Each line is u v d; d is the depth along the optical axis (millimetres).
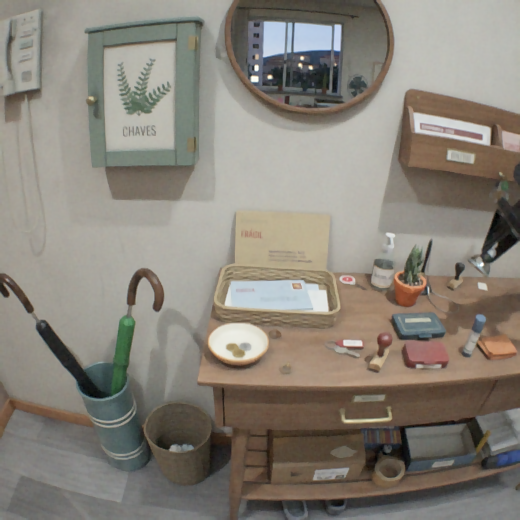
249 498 993
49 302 1125
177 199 961
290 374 700
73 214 983
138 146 832
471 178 908
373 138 876
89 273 1069
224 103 849
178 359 1209
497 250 705
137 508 1103
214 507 1146
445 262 1026
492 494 1092
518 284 1004
